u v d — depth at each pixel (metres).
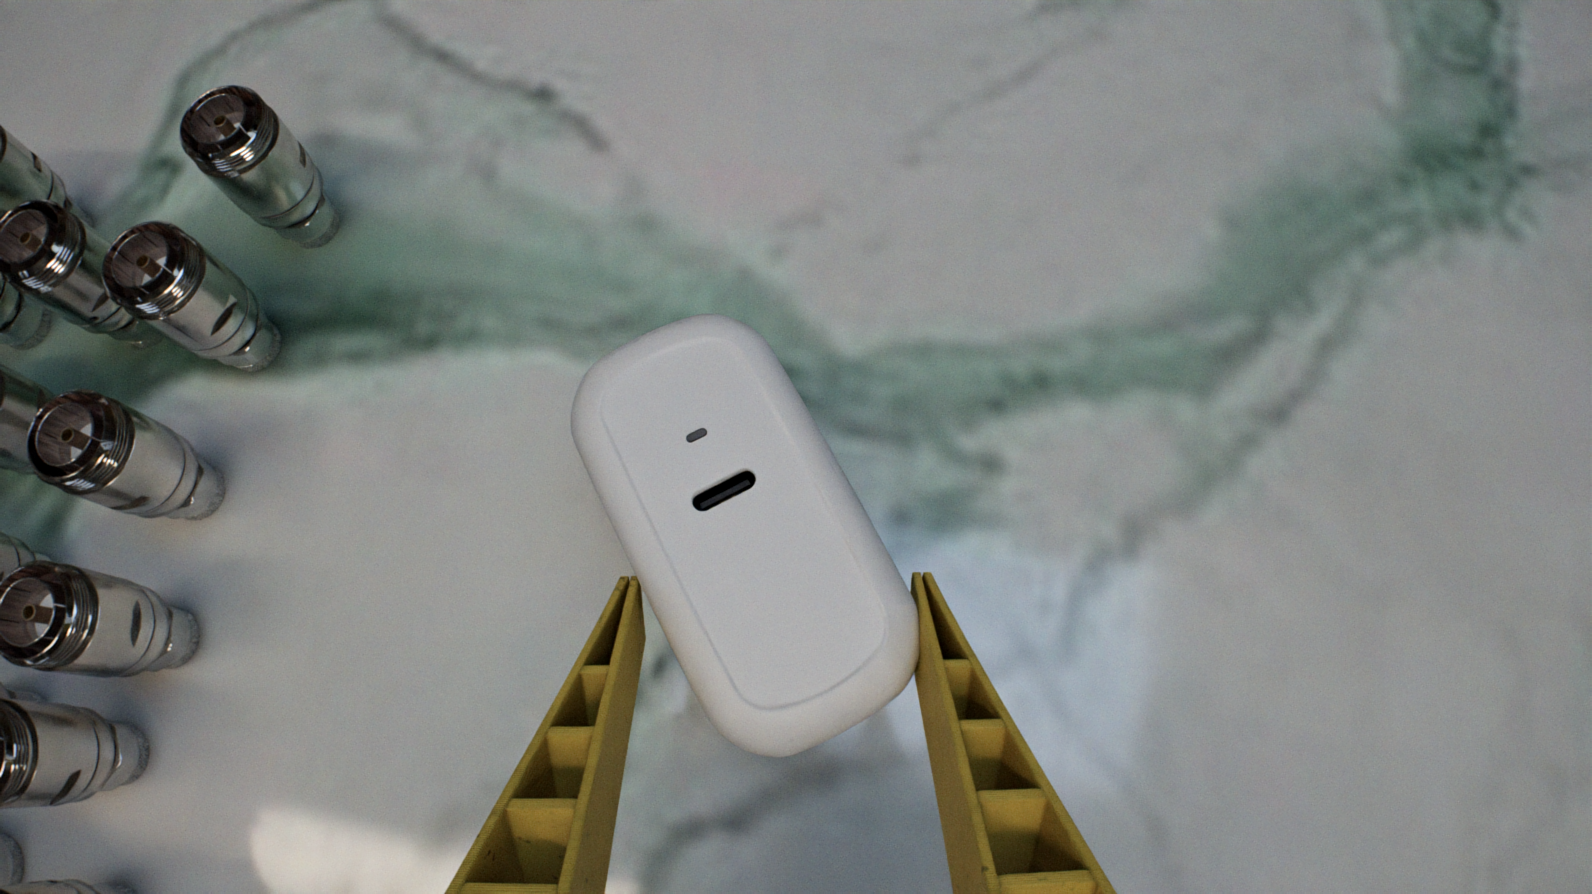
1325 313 0.282
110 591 0.204
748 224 0.286
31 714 0.191
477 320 0.274
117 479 0.208
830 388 0.270
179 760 0.233
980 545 0.257
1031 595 0.253
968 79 0.305
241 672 0.241
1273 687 0.246
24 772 0.183
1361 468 0.266
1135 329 0.278
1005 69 0.307
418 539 0.253
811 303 0.279
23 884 0.186
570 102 0.299
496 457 0.261
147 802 0.229
